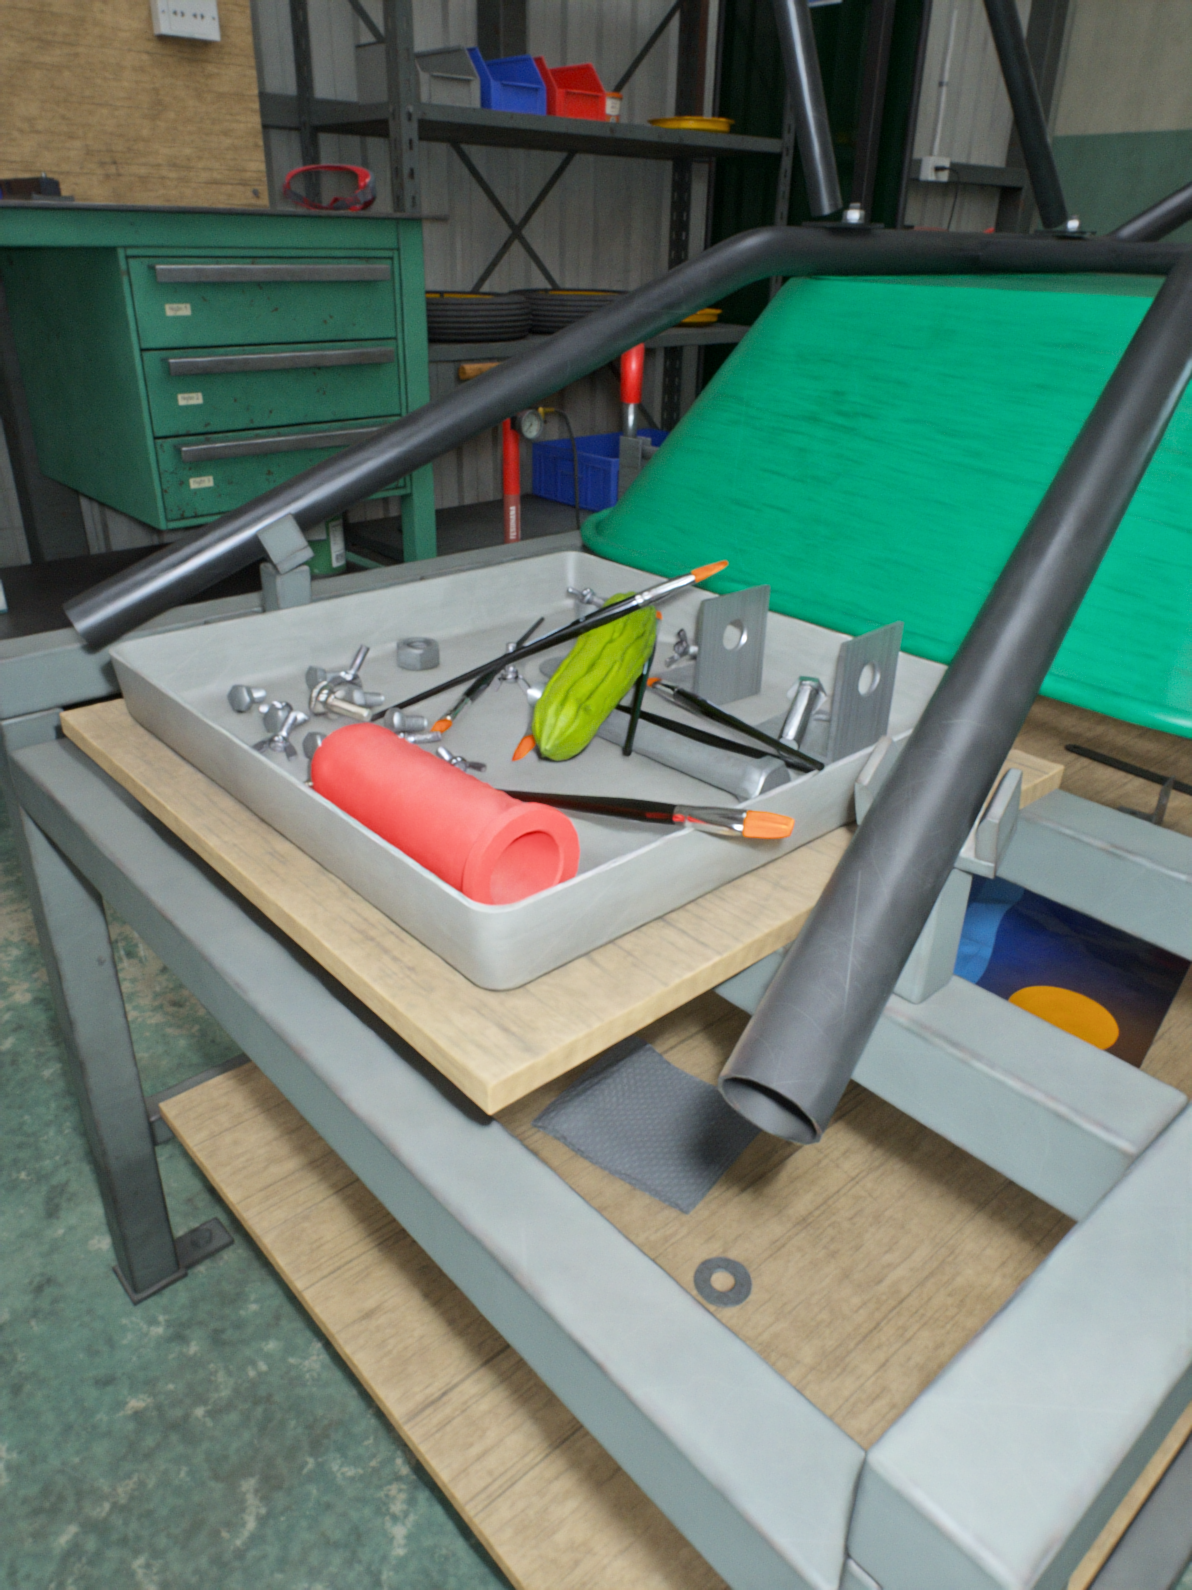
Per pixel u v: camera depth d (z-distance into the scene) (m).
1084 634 0.611
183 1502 0.799
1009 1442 0.254
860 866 0.335
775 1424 0.319
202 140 2.285
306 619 0.638
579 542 0.987
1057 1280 0.294
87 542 2.432
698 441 0.828
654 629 0.607
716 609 0.578
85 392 1.944
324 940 0.407
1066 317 0.666
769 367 0.803
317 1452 0.833
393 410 2.078
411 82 2.150
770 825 0.380
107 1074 0.850
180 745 0.529
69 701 0.732
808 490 0.753
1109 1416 0.260
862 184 2.766
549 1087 0.923
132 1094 0.871
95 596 0.645
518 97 2.398
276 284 1.852
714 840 0.419
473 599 0.712
